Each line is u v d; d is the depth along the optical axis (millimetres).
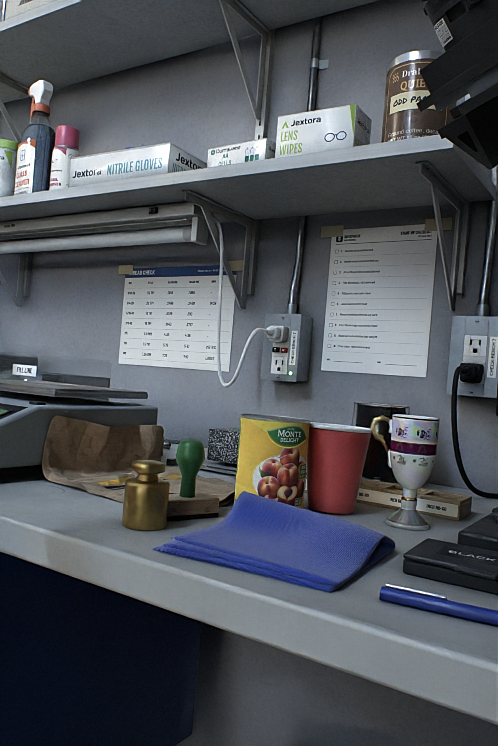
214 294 1274
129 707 990
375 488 768
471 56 417
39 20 1240
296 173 921
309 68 1177
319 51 1167
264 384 1202
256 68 1242
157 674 1042
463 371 896
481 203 997
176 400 1318
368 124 962
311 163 885
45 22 1245
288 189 1001
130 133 1422
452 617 406
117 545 509
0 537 570
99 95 1482
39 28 1270
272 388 1192
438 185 892
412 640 365
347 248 1118
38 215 1318
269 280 1206
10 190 1379
